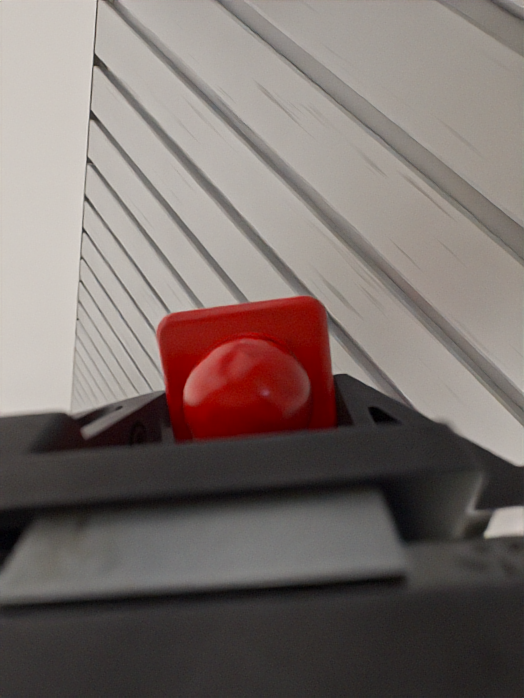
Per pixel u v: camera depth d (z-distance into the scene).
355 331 0.181
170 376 0.078
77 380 0.635
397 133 0.147
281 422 0.058
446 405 0.160
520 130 0.112
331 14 0.140
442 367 0.155
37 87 0.259
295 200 0.181
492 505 0.052
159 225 0.278
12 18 0.221
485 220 0.136
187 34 0.195
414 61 0.126
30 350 0.504
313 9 0.144
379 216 0.153
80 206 0.365
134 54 0.232
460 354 0.152
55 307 0.465
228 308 0.078
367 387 0.084
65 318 0.498
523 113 0.110
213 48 0.186
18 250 0.360
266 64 0.167
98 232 0.363
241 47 0.174
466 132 0.122
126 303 0.371
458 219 0.132
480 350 0.142
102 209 0.339
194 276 0.267
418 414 0.073
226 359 0.061
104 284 0.397
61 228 0.372
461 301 0.141
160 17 0.205
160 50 0.229
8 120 0.264
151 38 0.231
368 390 0.083
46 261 0.394
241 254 0.222
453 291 0.142
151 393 0.088
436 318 0.161
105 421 0.061
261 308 0.077
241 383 0.058
